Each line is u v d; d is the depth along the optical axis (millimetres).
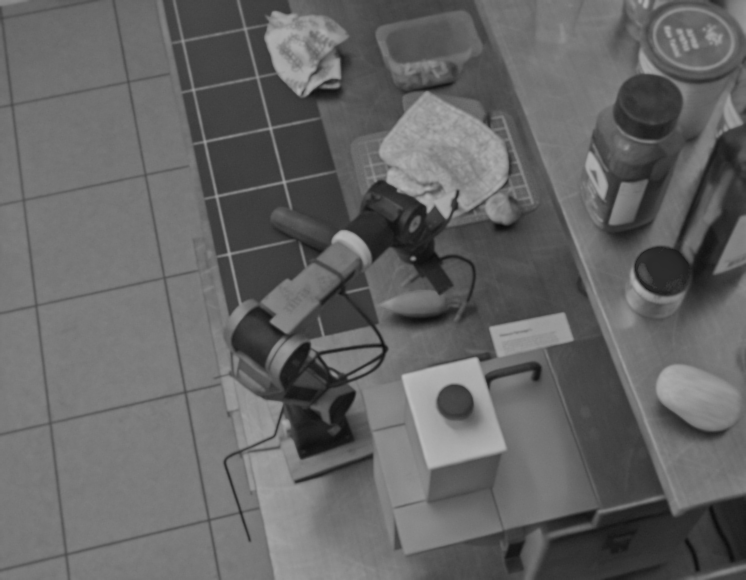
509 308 1885
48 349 2866
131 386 2815
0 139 3181
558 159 1354
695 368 1179
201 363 2843
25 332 2889
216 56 2148
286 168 2023
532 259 1929
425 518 1348
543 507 1353
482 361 1446
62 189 3098
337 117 2077
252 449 1770
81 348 2866
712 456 1174
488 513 1350
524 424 1404
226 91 2107
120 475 2704
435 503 1357
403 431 1401
